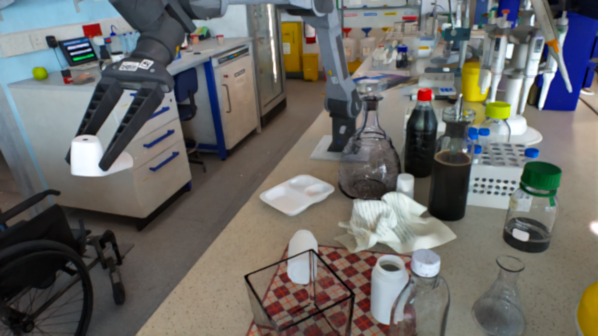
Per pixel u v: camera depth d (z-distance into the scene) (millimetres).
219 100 3000
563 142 999
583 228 673
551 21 713
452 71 1703
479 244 650
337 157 978
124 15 525
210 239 2201
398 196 707
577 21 1093
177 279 1915
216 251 675
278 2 711
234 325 526
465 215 729
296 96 4800
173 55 562
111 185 2208
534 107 1257
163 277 1935
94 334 1637
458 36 1625
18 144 2199
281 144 3418
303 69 5389
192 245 2160
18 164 2251
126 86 527
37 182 2328
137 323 1677
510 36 903
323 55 893
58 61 2401
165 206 2526
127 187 2172
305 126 3800
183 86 2626
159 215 2467
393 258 504
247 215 774
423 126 811
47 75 2181
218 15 625
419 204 705
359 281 583
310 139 1121
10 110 2140
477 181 734
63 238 1492
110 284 1911
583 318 344
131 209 2245
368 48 4912
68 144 2171
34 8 2228
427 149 832
